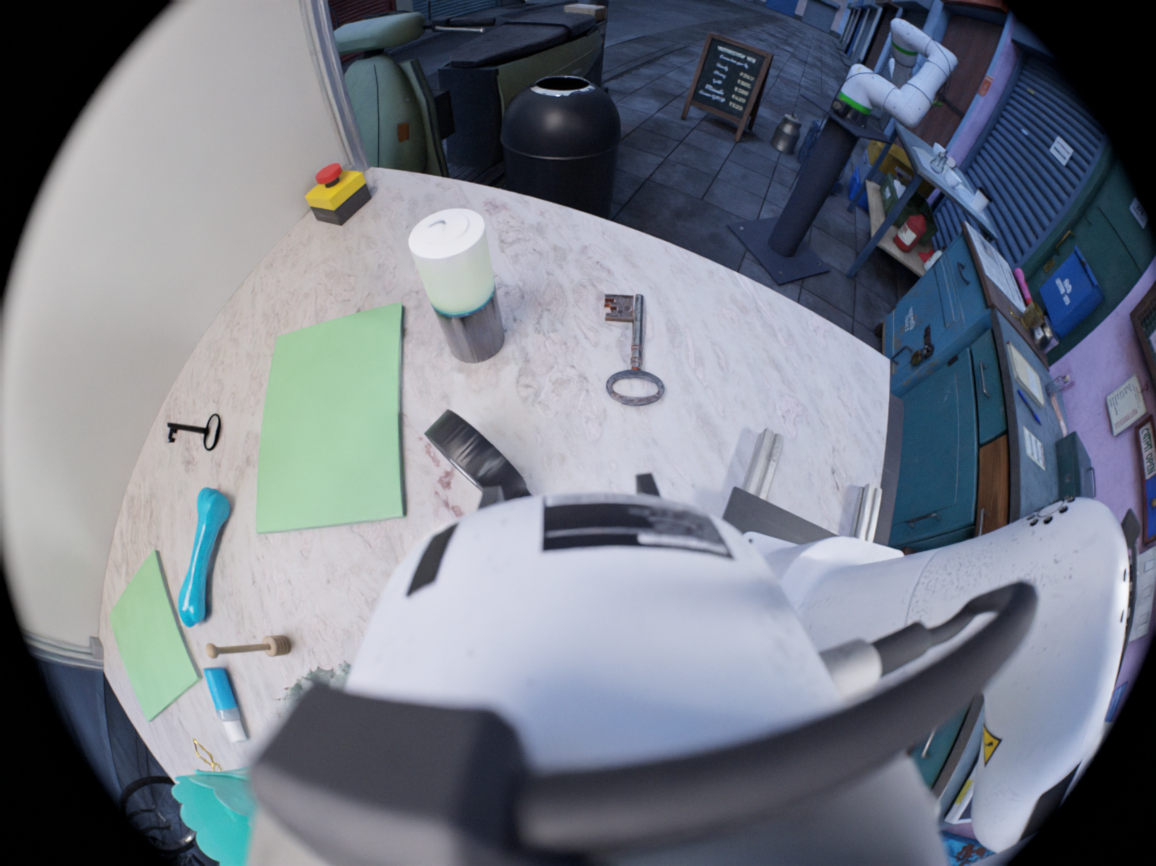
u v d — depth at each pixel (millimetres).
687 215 1708
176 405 338
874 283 1687
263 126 291
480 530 58
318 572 295
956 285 911
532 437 355
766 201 1835
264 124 290
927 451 860
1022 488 448
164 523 283
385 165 836
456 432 265
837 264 1698
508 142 951
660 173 1838
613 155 1028
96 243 127
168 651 218
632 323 396
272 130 310
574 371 381
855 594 169
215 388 351
